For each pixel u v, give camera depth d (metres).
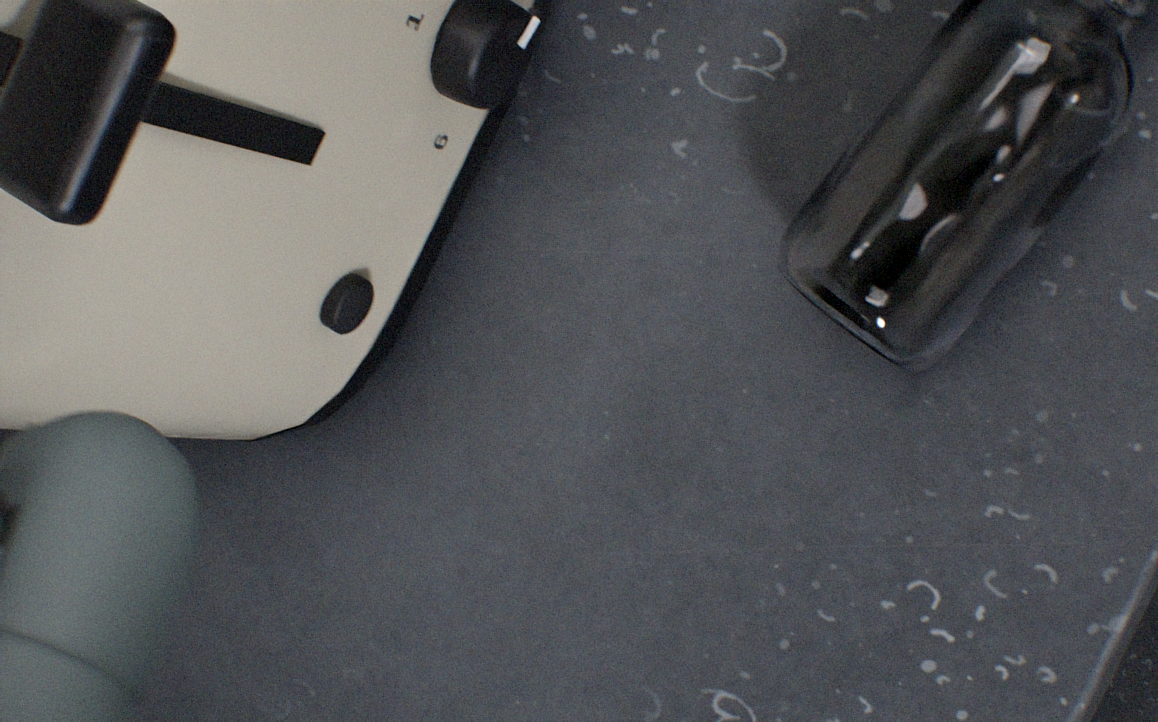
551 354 0.395
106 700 0.111
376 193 0.364
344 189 0.353
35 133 0.249
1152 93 0.345
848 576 0.366
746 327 0.377
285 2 0.310
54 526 0.112
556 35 0.398
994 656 0.353
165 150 0.302
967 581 0.356
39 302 0.295
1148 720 1.202
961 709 0.355
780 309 0.374
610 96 0.392
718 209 0.381
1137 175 0.346
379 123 0.352
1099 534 0.346
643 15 0.390
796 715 0.369
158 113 0.291
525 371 0.397
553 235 0.396
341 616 0.413
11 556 0.112
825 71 0.373
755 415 0.375
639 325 0.387
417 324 0.408
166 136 0.301
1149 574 0.342
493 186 0.402
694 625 0.379
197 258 0.324
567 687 0.390
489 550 0.399
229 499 0.427
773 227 0.376
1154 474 0.342
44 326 0.300
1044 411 0.351
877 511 0.364
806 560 0.370
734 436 0.377
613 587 0.386
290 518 0.420
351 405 0.414
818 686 0.367
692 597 0.379
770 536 0.373
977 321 0.358
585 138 0.394
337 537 0.414
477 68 0.352
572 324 0.393
